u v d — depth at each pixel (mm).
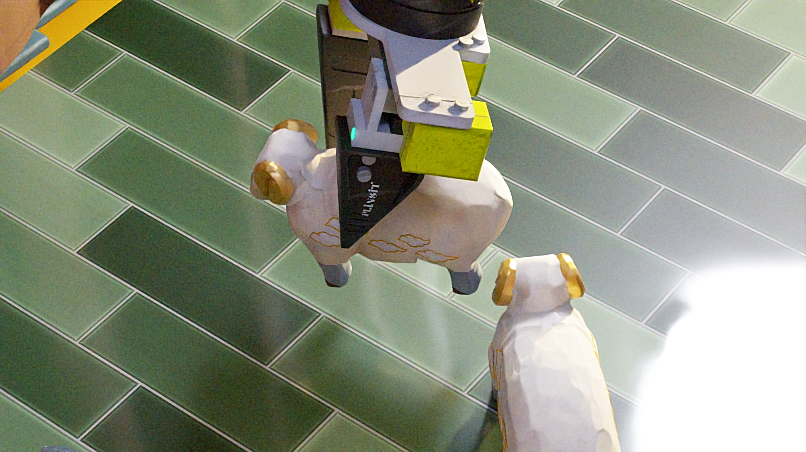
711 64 1028
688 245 942
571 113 1006
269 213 966
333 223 852
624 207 960
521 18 1058
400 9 785
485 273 934
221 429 876
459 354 901
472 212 827
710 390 882
